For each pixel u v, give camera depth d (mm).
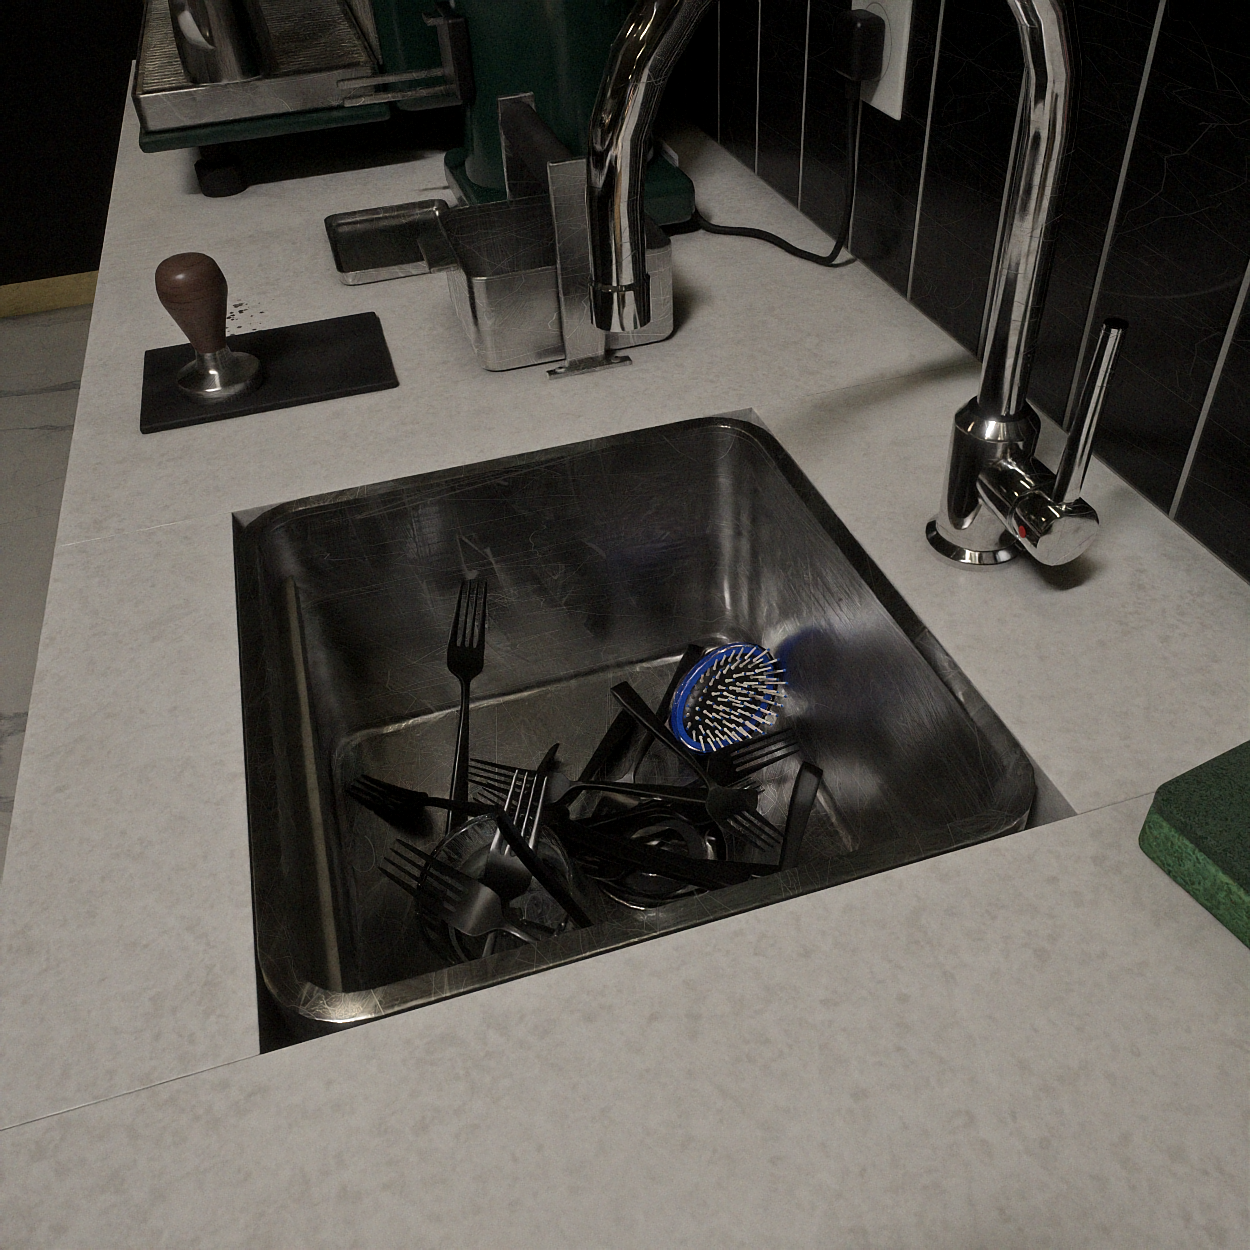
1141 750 483
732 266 897
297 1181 362
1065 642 538
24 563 2190
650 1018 399
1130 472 631
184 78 1017
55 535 2259
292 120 1036
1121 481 639
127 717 532
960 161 723
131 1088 389
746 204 999
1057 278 654
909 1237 339
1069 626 547
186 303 712
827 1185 352
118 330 864
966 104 702
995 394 535
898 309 822
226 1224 352
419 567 711
